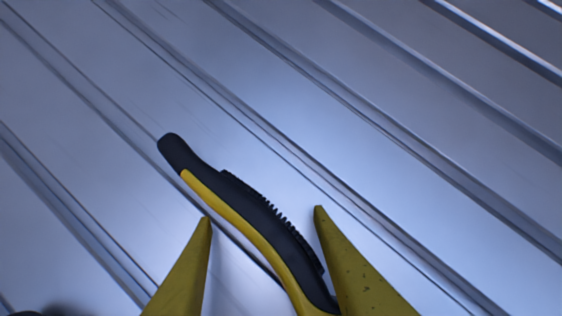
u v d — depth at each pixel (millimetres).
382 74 152
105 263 120
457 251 124
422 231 126
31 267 118
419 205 130
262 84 148
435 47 158
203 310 114
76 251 120
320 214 111
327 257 99
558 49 160
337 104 145
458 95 158
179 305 76
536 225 129
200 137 138
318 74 157
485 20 165
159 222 125
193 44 155
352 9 165
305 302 96
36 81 145
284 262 101
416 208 129
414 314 70
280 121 141
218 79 148
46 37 154
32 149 134
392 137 153
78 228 128
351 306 75
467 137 141
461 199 131
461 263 122
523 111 147
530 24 165
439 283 131
